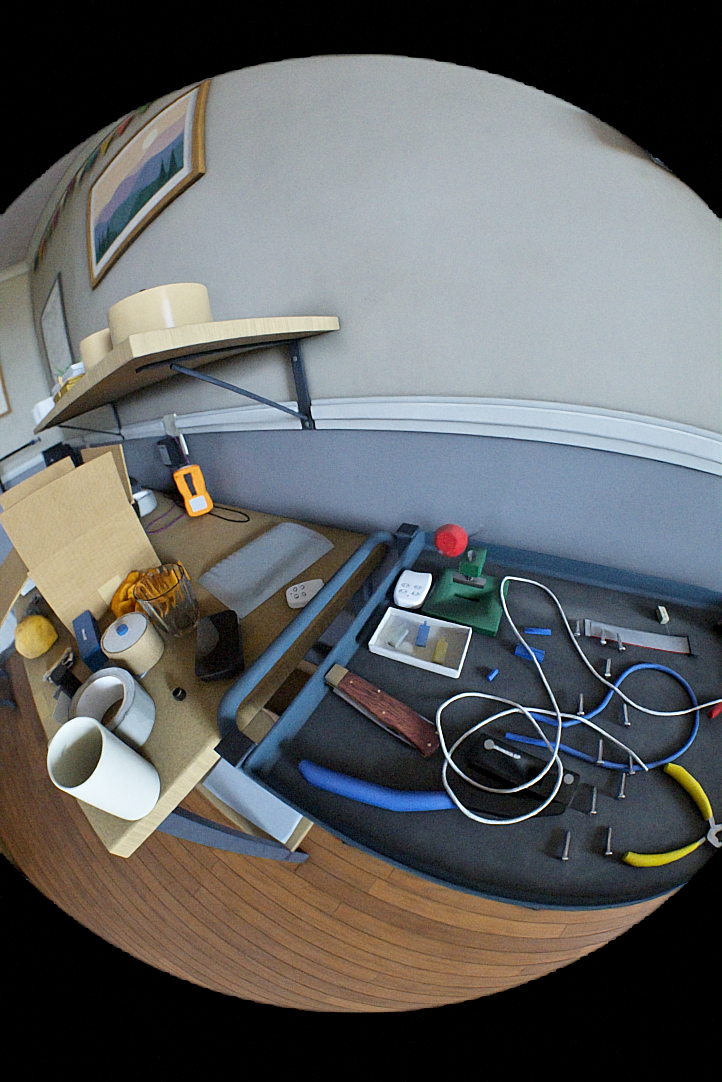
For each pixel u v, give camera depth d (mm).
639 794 143
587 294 231
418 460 454
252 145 252
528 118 106
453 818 179
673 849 78
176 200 362
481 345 326
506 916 390
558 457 346
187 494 711
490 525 448
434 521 497
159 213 390
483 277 279
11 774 633
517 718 239
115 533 469
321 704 281
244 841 382
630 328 224
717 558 267
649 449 271
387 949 362
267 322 291
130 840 177
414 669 303
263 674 290
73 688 300
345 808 197
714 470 228
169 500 893
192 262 440
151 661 362
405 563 436
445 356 355
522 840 151
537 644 301
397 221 279
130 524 493
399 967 294
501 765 194
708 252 99
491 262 264
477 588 372
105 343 269
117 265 531
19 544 310
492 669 287
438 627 342
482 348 327
